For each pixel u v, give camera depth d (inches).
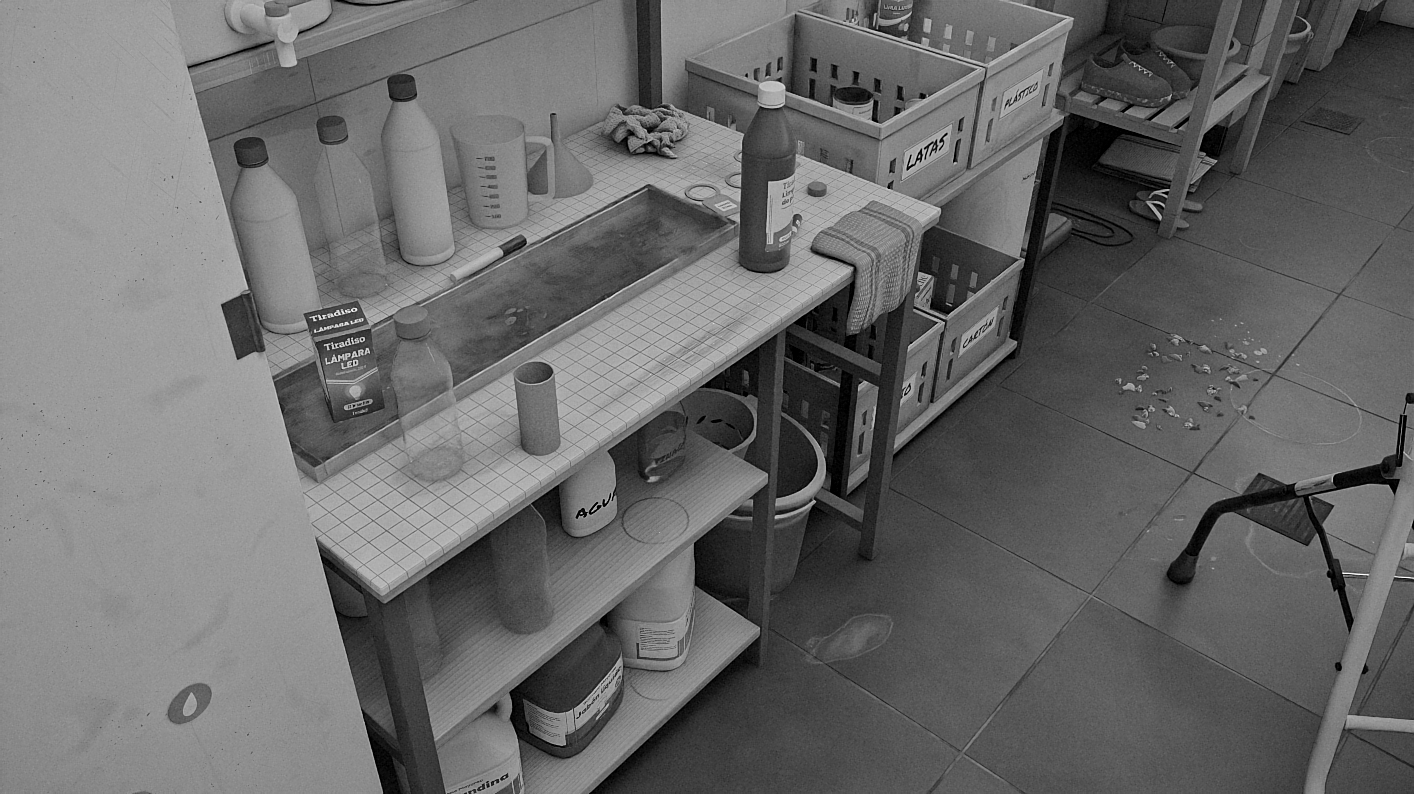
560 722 67.34
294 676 47.30
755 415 83.65
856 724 76.49
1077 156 141.08
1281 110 151.87
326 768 51.19
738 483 68.74
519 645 59.06
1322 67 161.94
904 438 96.21
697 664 75.18
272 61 46.09
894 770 73.81
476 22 68.99
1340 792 73.05
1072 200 132.48
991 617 83.81
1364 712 77.79
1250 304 116.09
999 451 98.13
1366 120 149.69
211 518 40.90
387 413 54.37
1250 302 116.37
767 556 73.80
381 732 55.58
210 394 38.79
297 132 62.89
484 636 59.49
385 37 64.67
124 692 41.14
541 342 58.22
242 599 43.52
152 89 33.21
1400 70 162.40
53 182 32.18
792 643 81.78
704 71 81.48
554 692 65.75
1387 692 79.10
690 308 61.80
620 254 65.70
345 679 49.74
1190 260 122.53
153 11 32.36
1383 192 134.61
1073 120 145.22
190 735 44.33
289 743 48.71
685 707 77.38
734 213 69.72
